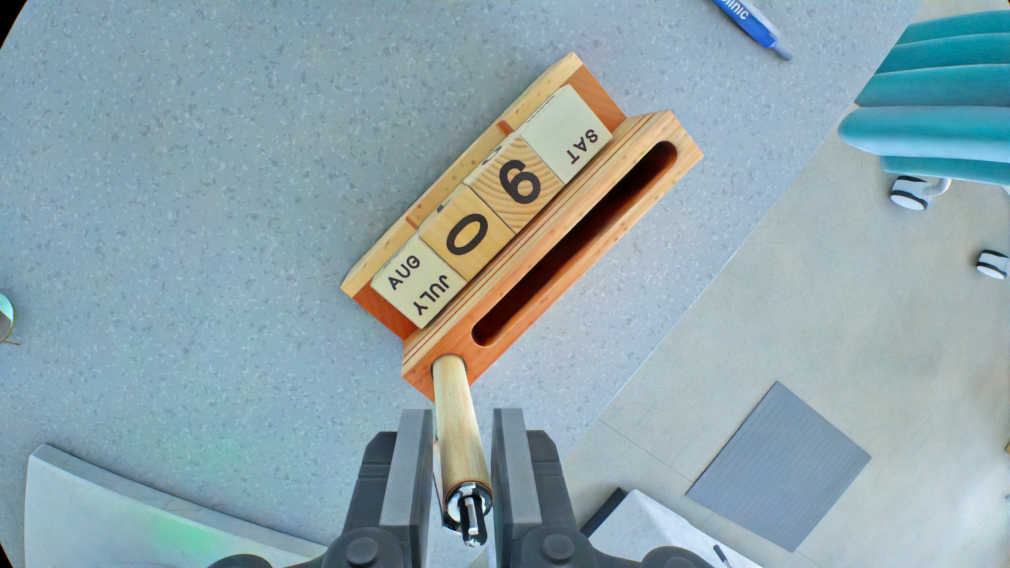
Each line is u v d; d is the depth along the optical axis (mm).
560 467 102
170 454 225
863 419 1522
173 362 214
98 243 194
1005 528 2024
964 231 1407
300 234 211
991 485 1847
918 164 935
